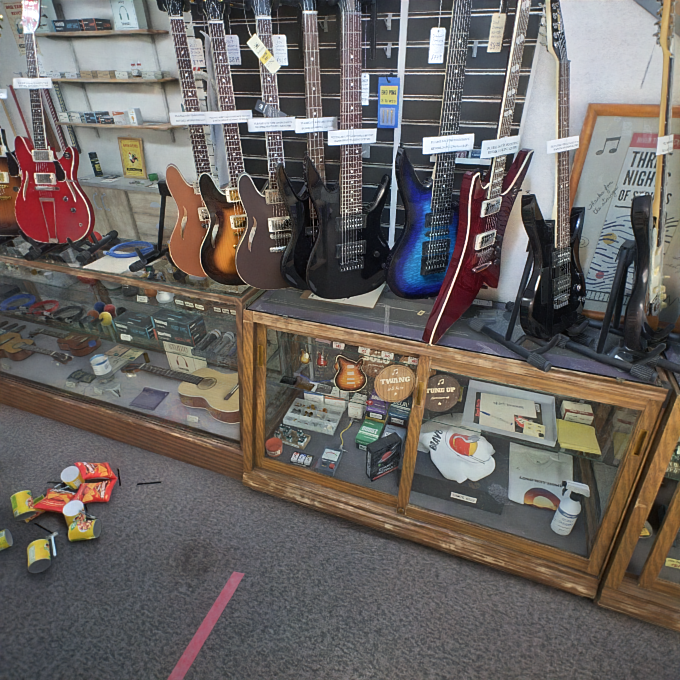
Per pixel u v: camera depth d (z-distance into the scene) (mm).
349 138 1265
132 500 2040
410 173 1245
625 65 1258
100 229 3837
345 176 1318
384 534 1883
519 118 1401
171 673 1465
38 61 1923
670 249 1428
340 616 1610
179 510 1993
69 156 1917
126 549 1837
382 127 1540
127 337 2268
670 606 1471
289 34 1505
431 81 1432
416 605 1639
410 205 1297
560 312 1377
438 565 1767
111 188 3547
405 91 1473
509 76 1101
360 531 1896
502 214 1356
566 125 1193
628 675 1449
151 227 3634
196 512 1983
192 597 1671
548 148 1171
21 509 1857
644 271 1199
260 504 2015
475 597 1661
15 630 1581
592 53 1269
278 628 1578
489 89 1388
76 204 1967
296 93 1601
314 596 1670
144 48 3096
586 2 1217
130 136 3521
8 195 2057
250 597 1669
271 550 1827
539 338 1358
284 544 1849
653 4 1165
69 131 3660
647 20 1194
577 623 1582
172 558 1802
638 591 1513
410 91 1468
